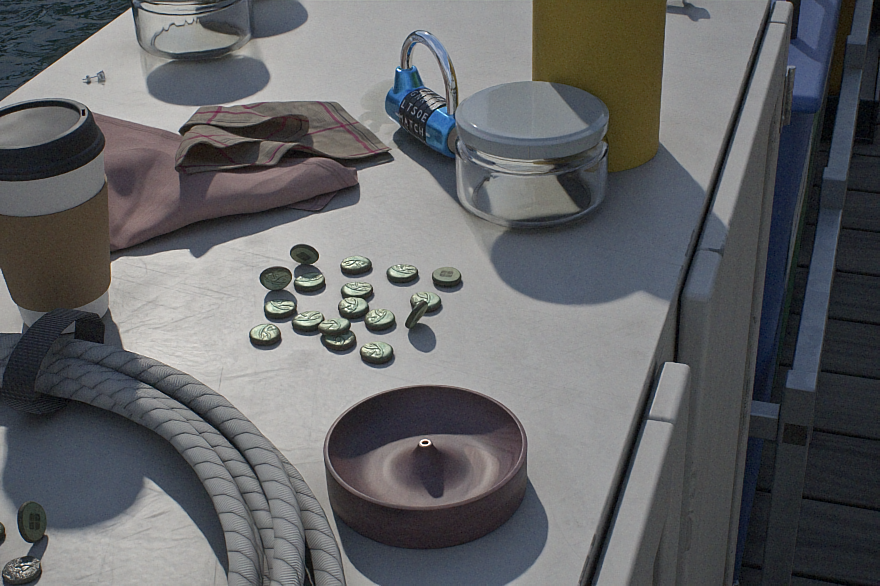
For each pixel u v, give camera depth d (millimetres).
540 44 819
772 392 1987
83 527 579
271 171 827
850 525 1756
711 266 756
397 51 1014
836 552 1715
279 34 1050
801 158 1341
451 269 741
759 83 963
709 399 808
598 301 716
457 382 659
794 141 1274
